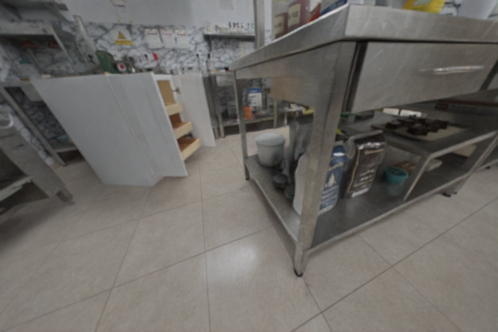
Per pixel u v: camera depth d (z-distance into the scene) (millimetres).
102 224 999
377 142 673
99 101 984
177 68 2175
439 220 891
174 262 763
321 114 327
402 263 705
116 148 1165
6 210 937
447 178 889
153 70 1712
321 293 625
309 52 331
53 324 586
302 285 652
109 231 948
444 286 623
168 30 2027
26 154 943
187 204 1119
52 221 1045
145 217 1031
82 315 604
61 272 751
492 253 722
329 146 359
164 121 995
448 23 297
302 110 2627
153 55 1987
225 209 1056
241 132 1119
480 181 1167
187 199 1166
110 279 712
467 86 447
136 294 655
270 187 903
